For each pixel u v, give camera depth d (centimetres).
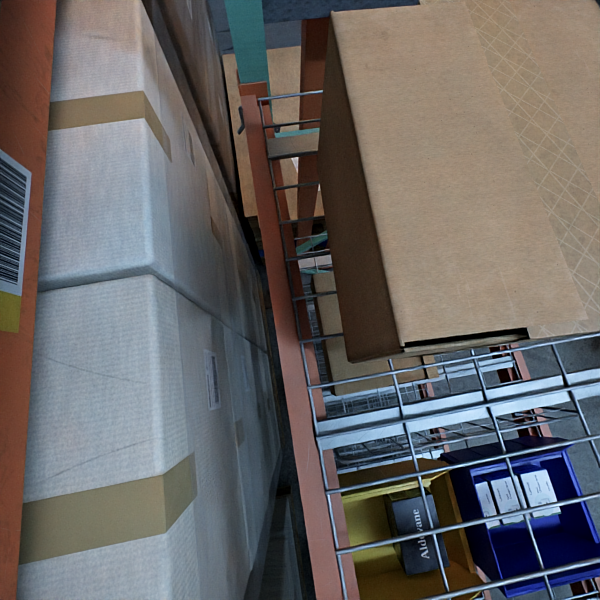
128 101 40.9
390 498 61.5
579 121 19.4
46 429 29.6
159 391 31.3
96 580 26.4
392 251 16.7
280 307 33.1
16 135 25.7
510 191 17.8
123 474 28.7
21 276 23.8
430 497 60.1
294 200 136.0
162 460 29.5
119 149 38.8
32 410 30.1
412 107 19.4
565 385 32.0
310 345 33.9
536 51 21.0
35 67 29.4
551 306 15.8
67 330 32.3
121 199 36.8
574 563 27.1
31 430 29.6
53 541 27.1
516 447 65.8
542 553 61.3
